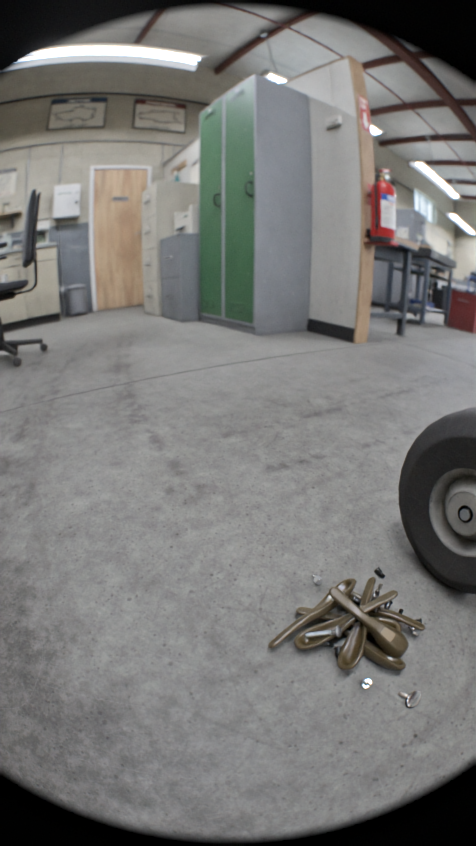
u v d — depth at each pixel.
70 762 0.146
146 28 1.426
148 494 0.559
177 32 1.672
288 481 0.598
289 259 1.810
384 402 0.963
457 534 0.336
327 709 0.224
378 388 1.084
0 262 2.456
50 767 0.131
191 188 2.426
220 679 0.266
